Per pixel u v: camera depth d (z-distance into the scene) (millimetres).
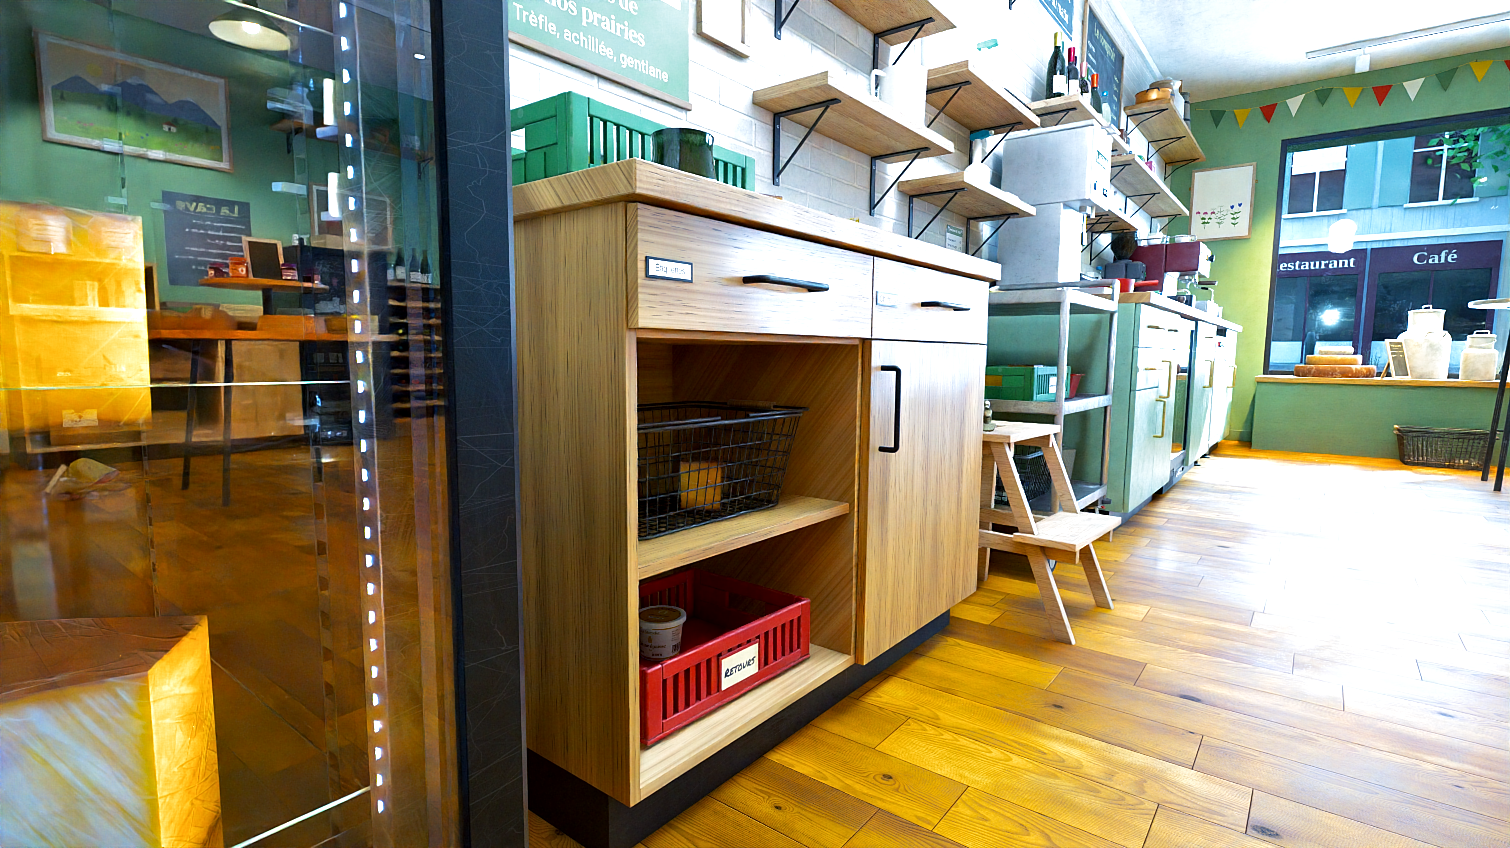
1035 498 2434
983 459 2159
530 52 1273
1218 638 1757
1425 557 2495
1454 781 1169
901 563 1443
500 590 403
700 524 1139
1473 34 4690
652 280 861
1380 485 3917
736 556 1511
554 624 996
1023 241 2892
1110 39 4261
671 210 878
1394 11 4389
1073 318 2760
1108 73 4280
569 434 943
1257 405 5412
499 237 387
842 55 2052
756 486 1464
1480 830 1048
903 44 2325
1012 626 1824
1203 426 4256
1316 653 1673
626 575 893
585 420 920
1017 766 1201
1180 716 1373
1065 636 1717
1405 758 1235
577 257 906
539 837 1015
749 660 1184
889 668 1572
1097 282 2666
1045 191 2826
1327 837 1029
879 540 1363
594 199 848
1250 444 5737
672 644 1287
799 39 1887
